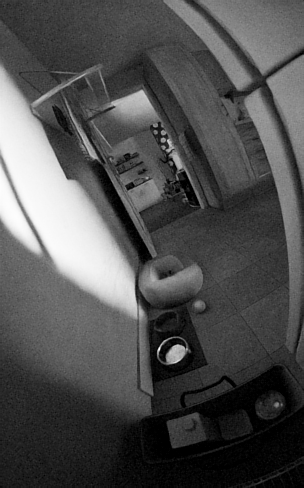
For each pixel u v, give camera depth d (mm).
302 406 129
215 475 118
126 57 1336
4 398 103
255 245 1004
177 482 121
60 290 383
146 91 1757
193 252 1338
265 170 1660
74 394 225
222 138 1524
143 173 5308
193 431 180
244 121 1439
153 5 548
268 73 106
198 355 547
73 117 601
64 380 231
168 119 1916
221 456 173
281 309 532
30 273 308
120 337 538
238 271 880
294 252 235
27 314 248
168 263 1139
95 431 187
